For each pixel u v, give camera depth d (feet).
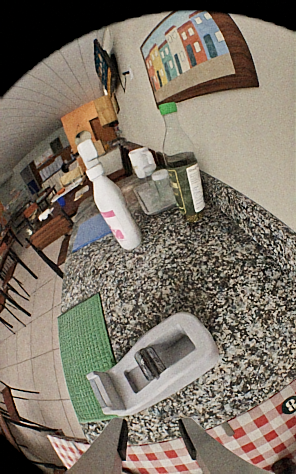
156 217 1.425
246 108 0.544
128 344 0.781
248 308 0.799
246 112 0.565
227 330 0.752
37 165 13.697
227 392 0.572
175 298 0.909
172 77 0.673
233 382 0.596
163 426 0.497
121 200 0.963
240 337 0.719
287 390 0.781
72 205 3.573
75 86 3.638
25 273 6.720
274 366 0.598
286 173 0.614
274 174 0.688
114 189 0.897
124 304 0.938
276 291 0.821
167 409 0.554
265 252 0.989
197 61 0.396
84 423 0.473
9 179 11.210
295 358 0.592
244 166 0.861
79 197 3.774
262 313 0.767
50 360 3.401
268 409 0.732
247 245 1.048
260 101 0.445
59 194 4.461
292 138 0.462
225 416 0.501
